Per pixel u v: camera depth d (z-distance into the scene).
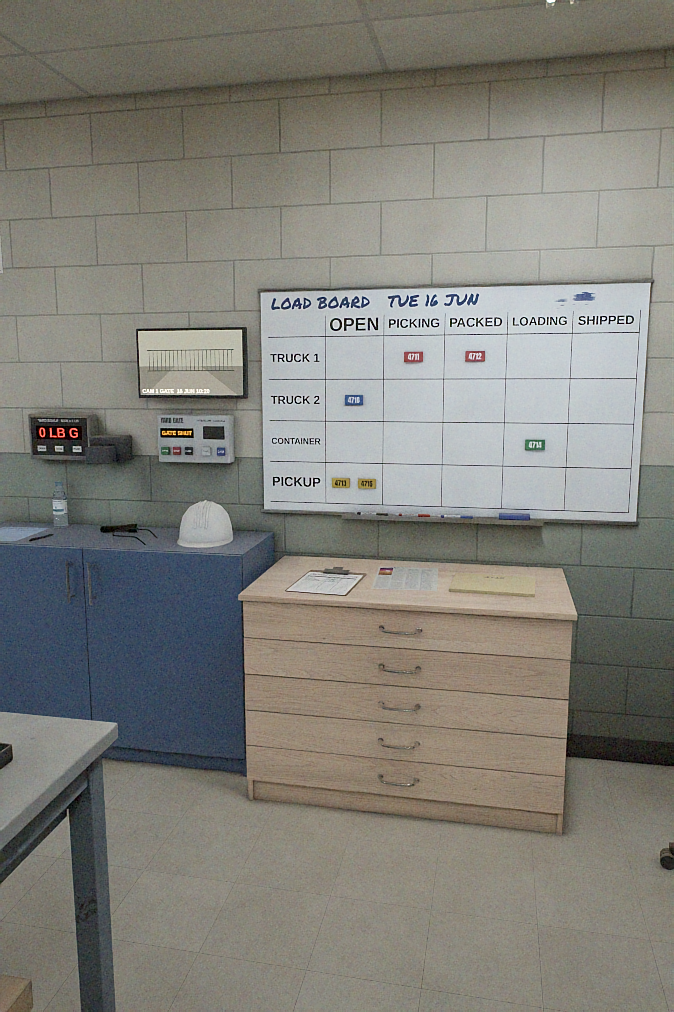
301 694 2.768
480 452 3.090
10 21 2.519
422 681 2.666
